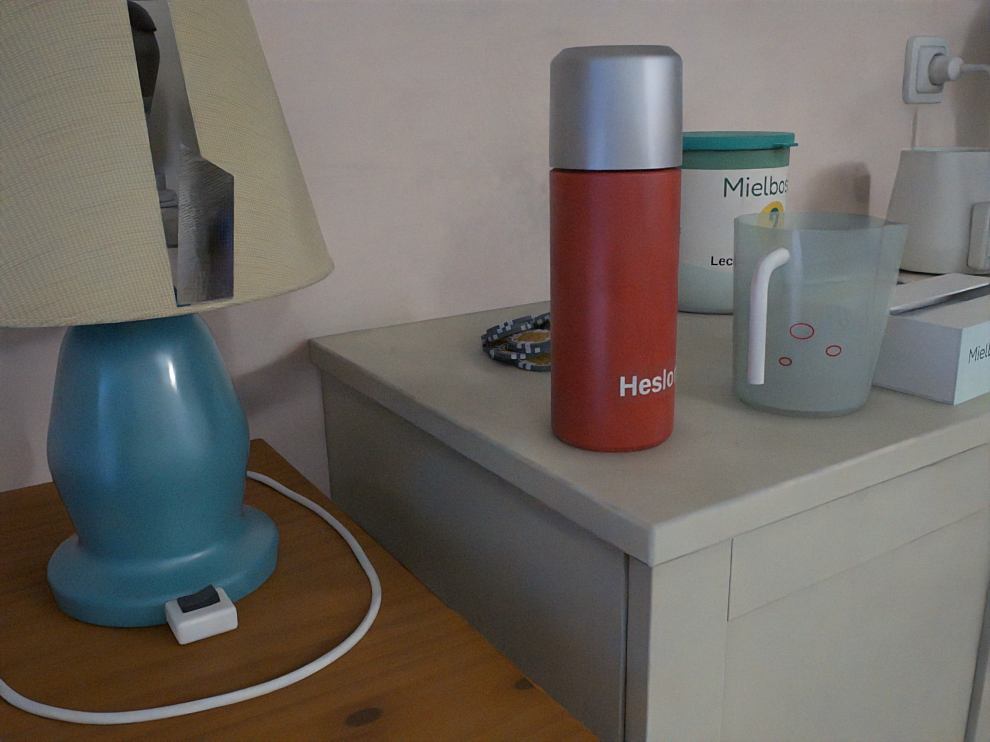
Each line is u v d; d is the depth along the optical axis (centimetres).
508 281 88.3
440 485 62.9
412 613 50.6
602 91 46.0
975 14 117.9
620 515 44.2
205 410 50.1
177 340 49.3
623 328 49.1
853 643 57.4
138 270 40.8
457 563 62.7
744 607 49.3
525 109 85.0
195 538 51.2
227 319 74.5
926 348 58.5
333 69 74.5
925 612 61.4
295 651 47.3
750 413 57.2
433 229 82.7
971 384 58.5
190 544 51.2
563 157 48.1
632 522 43.5
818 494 48.5
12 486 68.5
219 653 47.2
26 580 54.8
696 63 94.6
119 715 41.6
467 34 80.2
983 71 121.4
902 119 114.5
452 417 57.9
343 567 55.8
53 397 49.9
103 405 47.8
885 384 61.4
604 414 50.5
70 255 40.0
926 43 112.3
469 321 82.7
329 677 45.0
